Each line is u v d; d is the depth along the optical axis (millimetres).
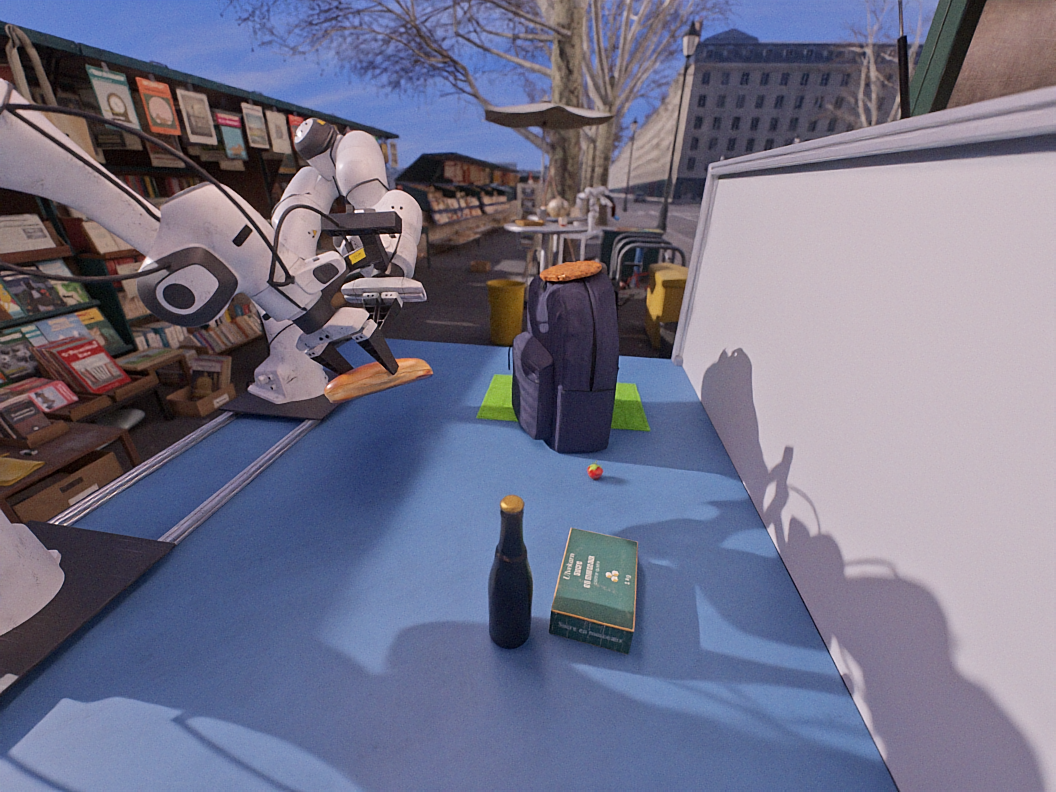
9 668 497
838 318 622
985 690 359
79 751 448
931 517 432
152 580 648
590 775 445
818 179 709
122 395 2304
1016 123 346
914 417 466
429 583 660
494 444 1024
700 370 1296
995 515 366
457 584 659
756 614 624
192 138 2729
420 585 656
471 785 435
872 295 552
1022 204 365
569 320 855
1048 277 339
